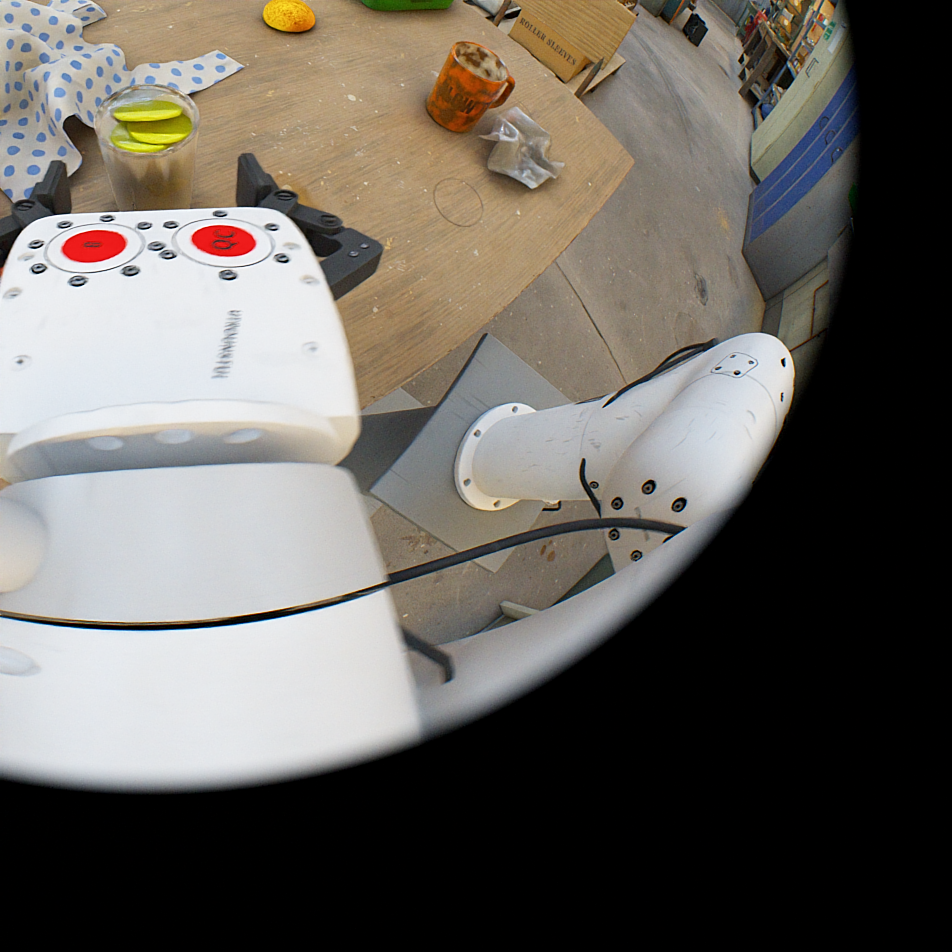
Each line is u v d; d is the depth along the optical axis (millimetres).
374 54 548
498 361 306
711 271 695
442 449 259
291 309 100
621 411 114
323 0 646
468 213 372
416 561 480
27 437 64
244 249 126
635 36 1925
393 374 279
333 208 393
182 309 101
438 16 620
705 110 1345
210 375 80
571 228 338
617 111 1394
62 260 125
